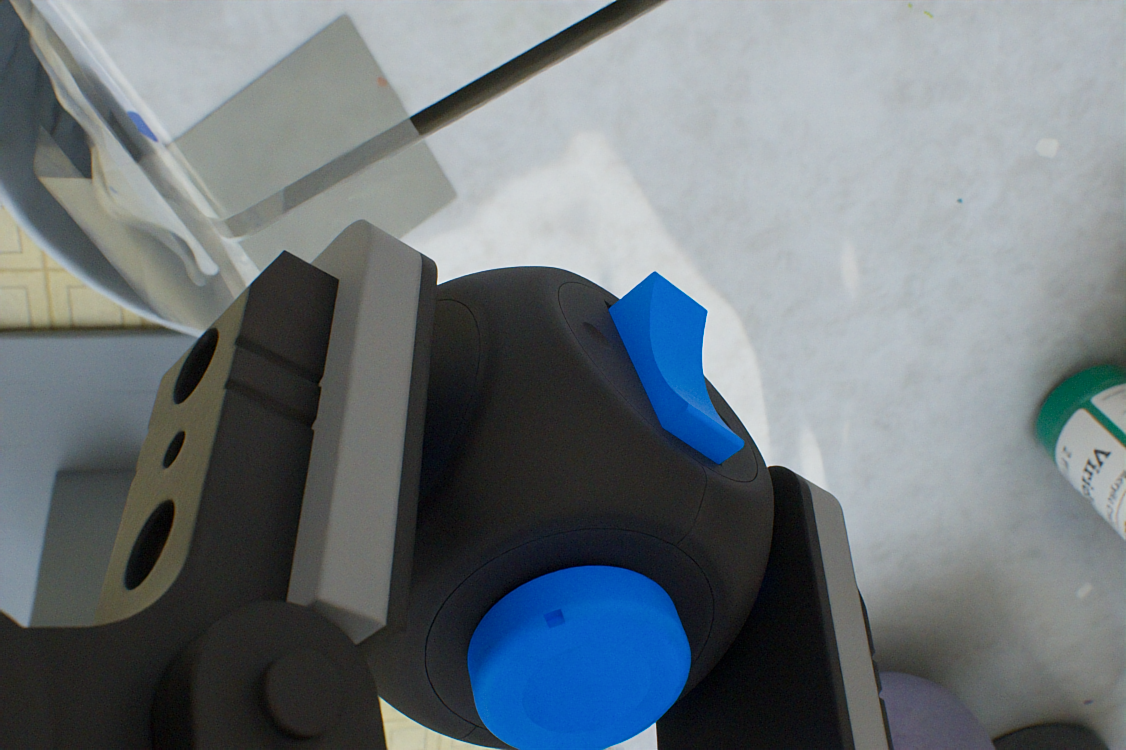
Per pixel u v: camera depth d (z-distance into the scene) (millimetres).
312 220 273
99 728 66
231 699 66
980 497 374
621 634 98
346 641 73
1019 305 337
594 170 283
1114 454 330
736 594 107
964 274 327
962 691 425
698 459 104
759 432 338
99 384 1070
